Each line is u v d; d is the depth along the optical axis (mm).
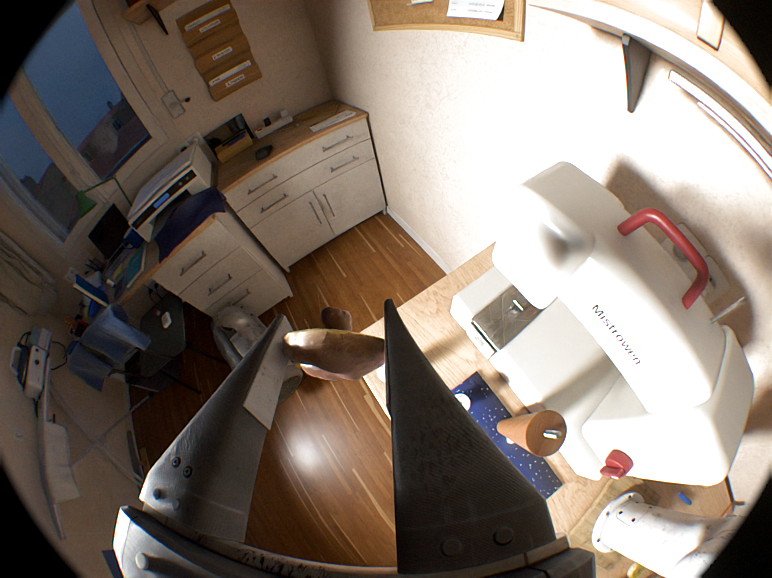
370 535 719
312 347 99
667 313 106
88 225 693
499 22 265
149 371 787
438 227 1108
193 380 1207
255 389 86
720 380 62
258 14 595
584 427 226
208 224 745
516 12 219
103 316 442
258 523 755
